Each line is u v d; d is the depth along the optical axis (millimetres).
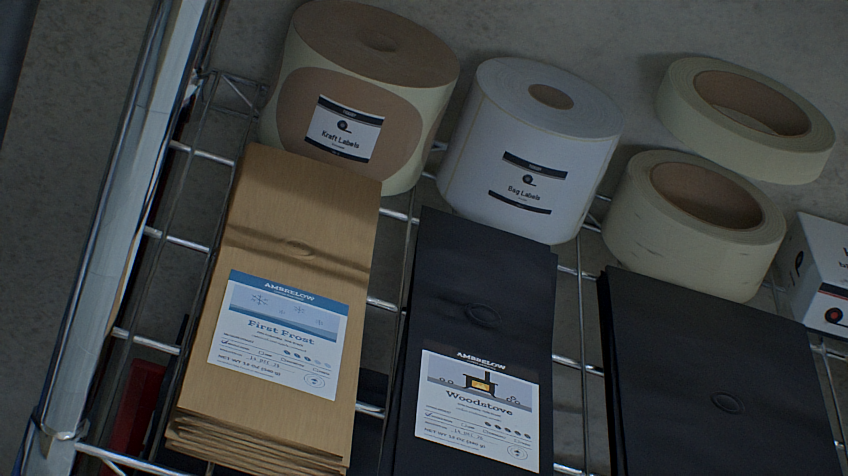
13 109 1345
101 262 879
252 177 1150
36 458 932
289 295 1053
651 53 1303
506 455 1003
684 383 1135
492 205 1236
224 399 955
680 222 1233
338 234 1126
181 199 1374
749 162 1199
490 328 1105
